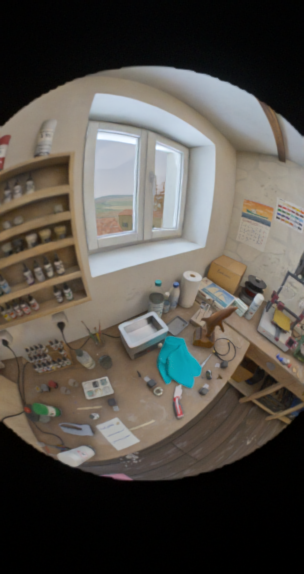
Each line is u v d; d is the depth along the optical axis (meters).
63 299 0.402
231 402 0.613
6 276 0.247
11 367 0.264
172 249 0.779
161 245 0.834
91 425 0.200
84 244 0.403
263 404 0.336
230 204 0.867
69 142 0.188
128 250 0.733
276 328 0.503
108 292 0.562
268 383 0.478
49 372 0.359
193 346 0.576
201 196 0.752
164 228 0.885
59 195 0.256
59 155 0.166
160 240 0.923
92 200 0.513
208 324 0.507
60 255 0.361
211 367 0.458
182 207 0.859
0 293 0.216
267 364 0.421
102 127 0.302
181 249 0.791
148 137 0.439
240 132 0.296
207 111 0.222
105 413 0.269
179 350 0.525
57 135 0.145
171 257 0.707
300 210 0.353
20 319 0.275
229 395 0.696
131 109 0.218
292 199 0.385
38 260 0.316
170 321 0.709
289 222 0.492
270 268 0.763
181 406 0.300
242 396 0.625
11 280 0.265
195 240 0.933
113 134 0.373
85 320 0.552
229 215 0.933
